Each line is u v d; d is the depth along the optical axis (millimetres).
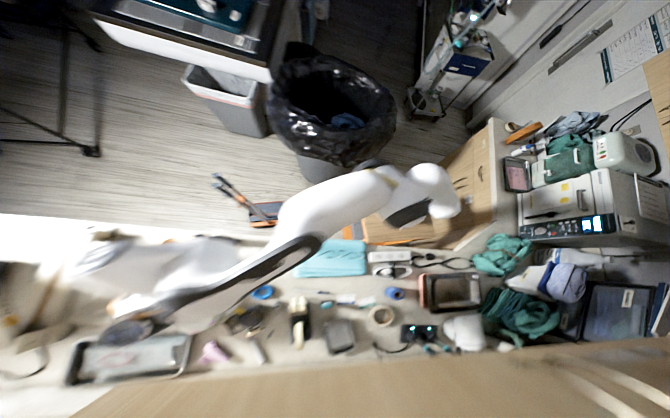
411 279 895
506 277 1041
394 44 2401
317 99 1149
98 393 515
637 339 501
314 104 1176
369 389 248
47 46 1421
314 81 1012
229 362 654
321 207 292
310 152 994
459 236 1263
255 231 1574
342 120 1157
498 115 2109
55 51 1428
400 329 837
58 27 1349
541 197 1029
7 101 1303
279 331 711
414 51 2476
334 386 250
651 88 832
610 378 307
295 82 954
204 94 1238
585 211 845
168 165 1491
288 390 237
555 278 819
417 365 312
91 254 258
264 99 1524
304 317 723
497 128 1263
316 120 871
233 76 1307
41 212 1248
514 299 887
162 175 1468
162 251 284
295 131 888
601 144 939
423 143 2233
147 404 204
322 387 247
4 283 548
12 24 1388
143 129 1490
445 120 2399
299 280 762
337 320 748
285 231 281
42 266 574
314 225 291
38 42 1410
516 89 1900
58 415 451
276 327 711
